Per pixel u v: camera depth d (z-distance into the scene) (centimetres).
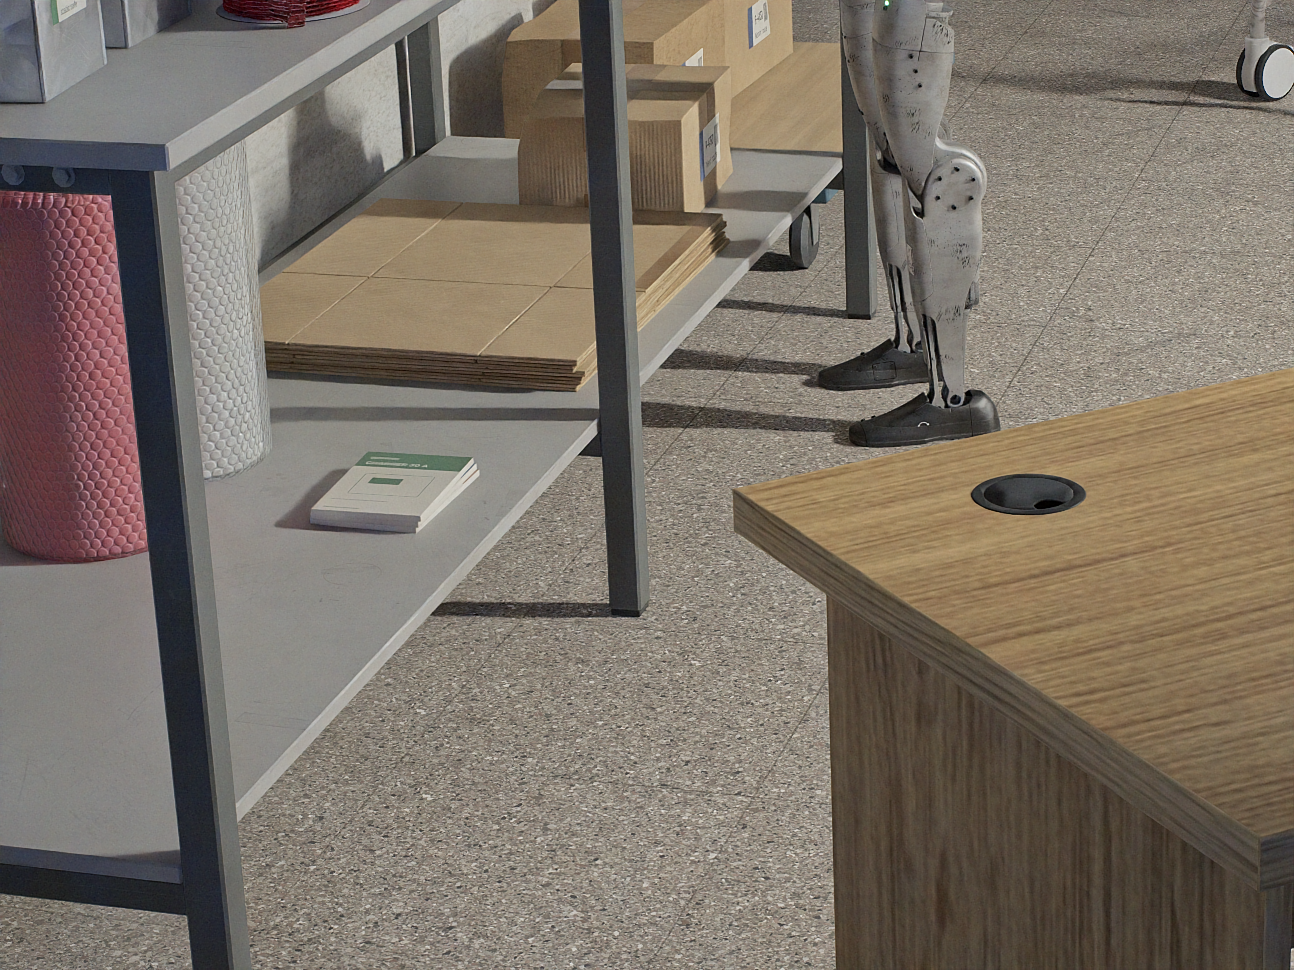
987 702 195.1
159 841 287.2
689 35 524.7
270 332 405.8
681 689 372.5
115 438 346.2
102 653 326.3
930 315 437.7
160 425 267.2
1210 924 185.2
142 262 262.3
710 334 491.2
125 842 287.3
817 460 439.3
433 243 438.7
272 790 352.7
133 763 302.2
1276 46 599.6
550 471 369.2
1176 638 195.4
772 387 467.6
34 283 339.1
